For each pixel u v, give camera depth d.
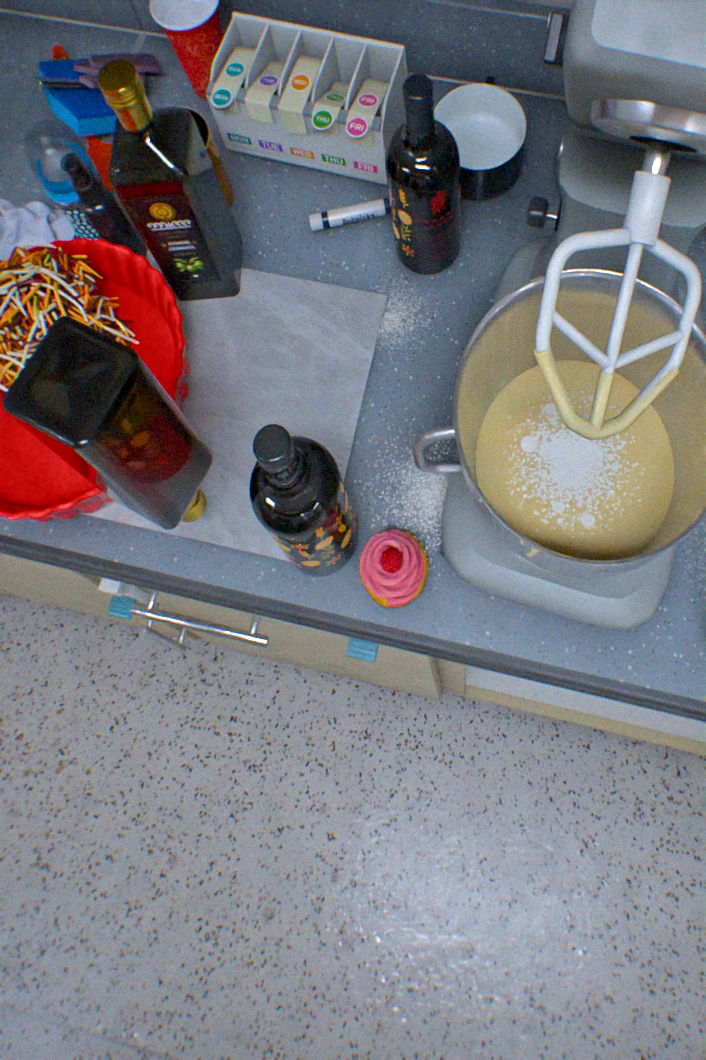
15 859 1.462
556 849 1.443
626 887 1.417
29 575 1.146
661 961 1.374
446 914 1.409
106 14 0.968
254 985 1.377
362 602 0.709
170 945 1.404
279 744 1.524
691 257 0.836
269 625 1.027
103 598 1.191
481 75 0.920
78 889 1.441
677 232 0.578
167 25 0.831
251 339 0.809
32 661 1.596
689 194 0.577
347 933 1.403
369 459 0.760
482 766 1.499
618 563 0.515
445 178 0.716
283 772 1.505
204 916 1.419
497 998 1.360
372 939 1.398
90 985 1.384
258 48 0.838
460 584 0.713
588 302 0.631
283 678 1.570
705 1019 1.341
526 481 0.646
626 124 0.397
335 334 0.809
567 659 0.686
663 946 1.382
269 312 0.821
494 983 1.368
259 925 1.411
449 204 0.750
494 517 0.546
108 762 1.521
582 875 1.426
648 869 1.427
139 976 1.387
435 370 0.794
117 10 0.959
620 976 1.367
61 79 0.877
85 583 1.079
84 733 1.542
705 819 1.454
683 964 1.371
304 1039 1.346
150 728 1.542
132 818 1.482
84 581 1.062
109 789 1.502
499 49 0.883
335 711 1.544
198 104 0.935
